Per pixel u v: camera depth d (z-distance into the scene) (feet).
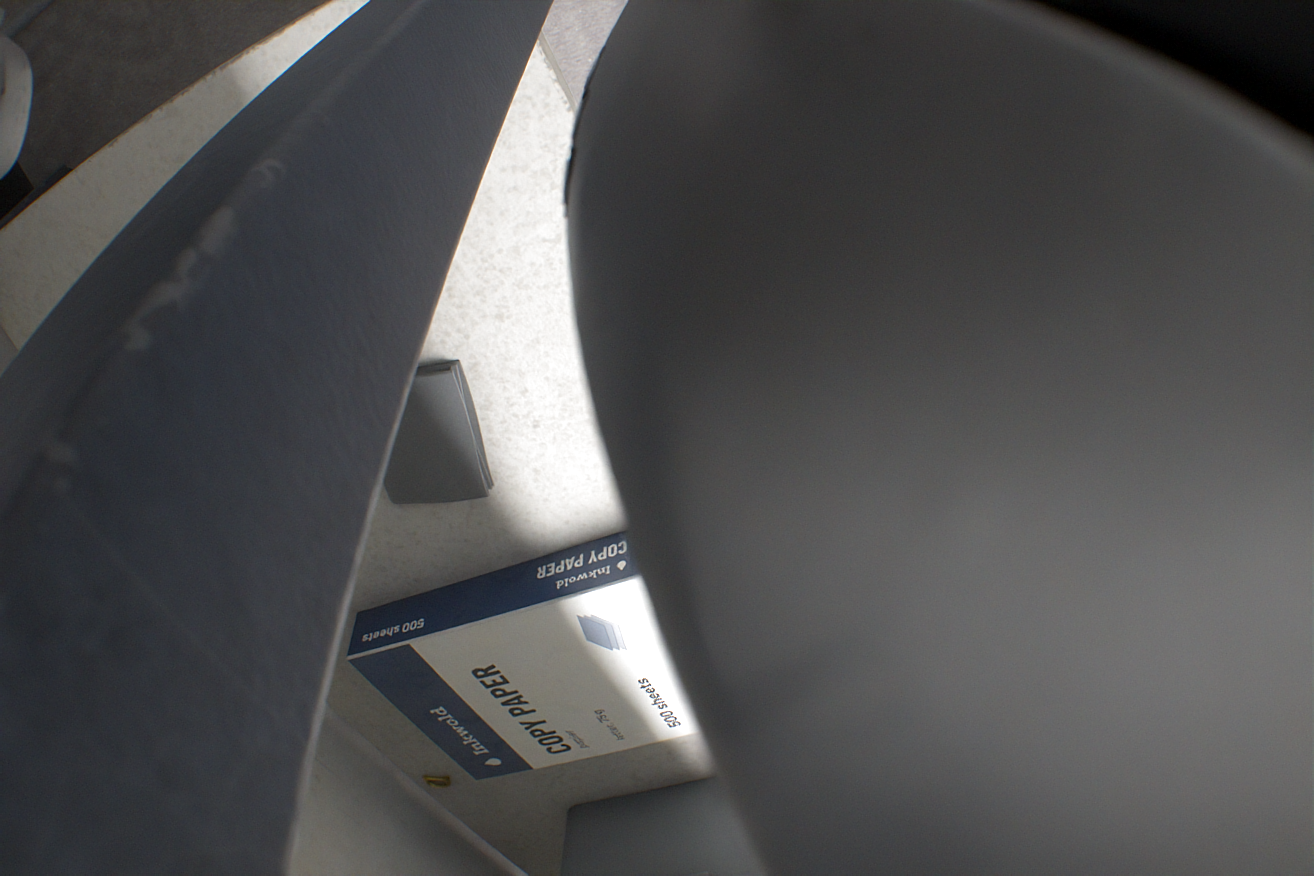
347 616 2.613
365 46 0.480
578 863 3.101
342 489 0.327
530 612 2.335
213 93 1.613
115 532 0.207
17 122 0.301
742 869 2.854
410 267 0.444
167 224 0.331
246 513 0.267
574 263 0.238
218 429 0.264
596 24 2.111
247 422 0.281
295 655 0.268
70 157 2.187
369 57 0.462
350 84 0.428
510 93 0.725
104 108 2.109
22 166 2.177
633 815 3.196
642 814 3.186
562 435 2.208
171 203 0.369
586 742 2.733
